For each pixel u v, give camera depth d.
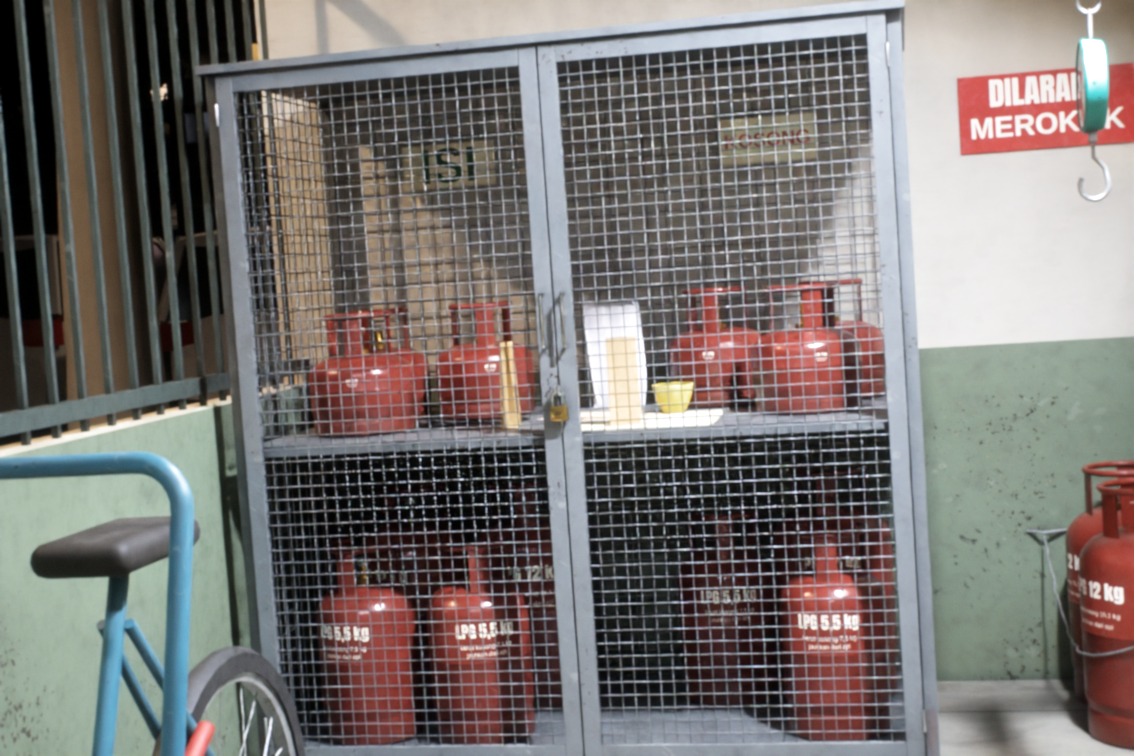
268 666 2.805
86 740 3.293
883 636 3.872
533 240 3.740
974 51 4.317
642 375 4.325
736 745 3.737
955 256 4.367
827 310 3.963
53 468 1.897
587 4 4.507
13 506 3.074
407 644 4.105
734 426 3.704
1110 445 4.326
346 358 4.058
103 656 2.300
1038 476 4.368
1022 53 4.294
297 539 4.468
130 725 3.477
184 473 3.800
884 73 3.561
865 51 4.283
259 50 4.700
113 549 2.217
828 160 4.383
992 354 4.367
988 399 4.378
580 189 4.550
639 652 4.589
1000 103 4.309
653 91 4.490
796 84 4.413
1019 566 4.395
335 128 4.643
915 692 3.649
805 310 3.840
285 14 4.677
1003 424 4.375
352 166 4.673
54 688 3.183
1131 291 4.286
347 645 3.912
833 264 4.430
